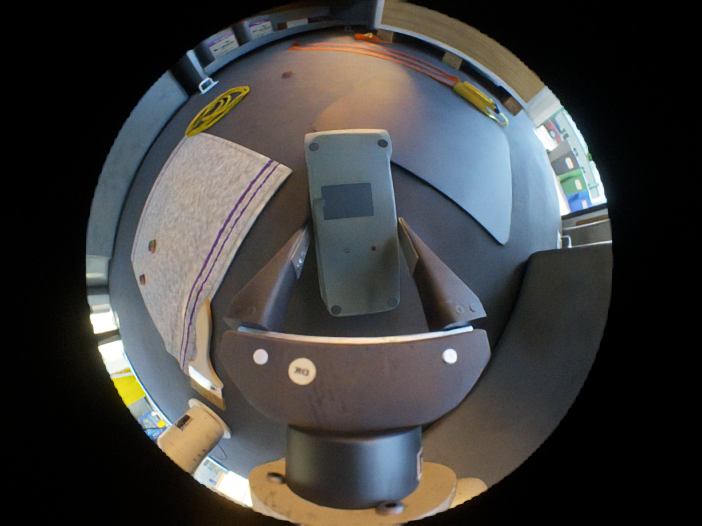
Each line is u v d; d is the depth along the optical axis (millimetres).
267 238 169
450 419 133
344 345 53
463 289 72
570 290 59
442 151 178
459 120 185
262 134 175
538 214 190
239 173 167
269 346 51
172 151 168
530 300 134
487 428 70
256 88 181
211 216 163
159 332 151
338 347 52
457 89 187
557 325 66
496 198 179
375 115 177
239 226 164
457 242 176
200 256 161
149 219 156
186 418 84
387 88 183
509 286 177
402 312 170
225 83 183
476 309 61
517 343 123
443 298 70
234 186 166
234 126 174
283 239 169
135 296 148
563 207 896
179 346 150
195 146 167
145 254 153
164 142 167
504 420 58
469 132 184
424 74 199
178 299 156
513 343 130
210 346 159
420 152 176
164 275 155
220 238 163
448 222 177
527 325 120
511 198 181
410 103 182
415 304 171
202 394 140
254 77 184
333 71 187
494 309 175
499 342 160
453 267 174
